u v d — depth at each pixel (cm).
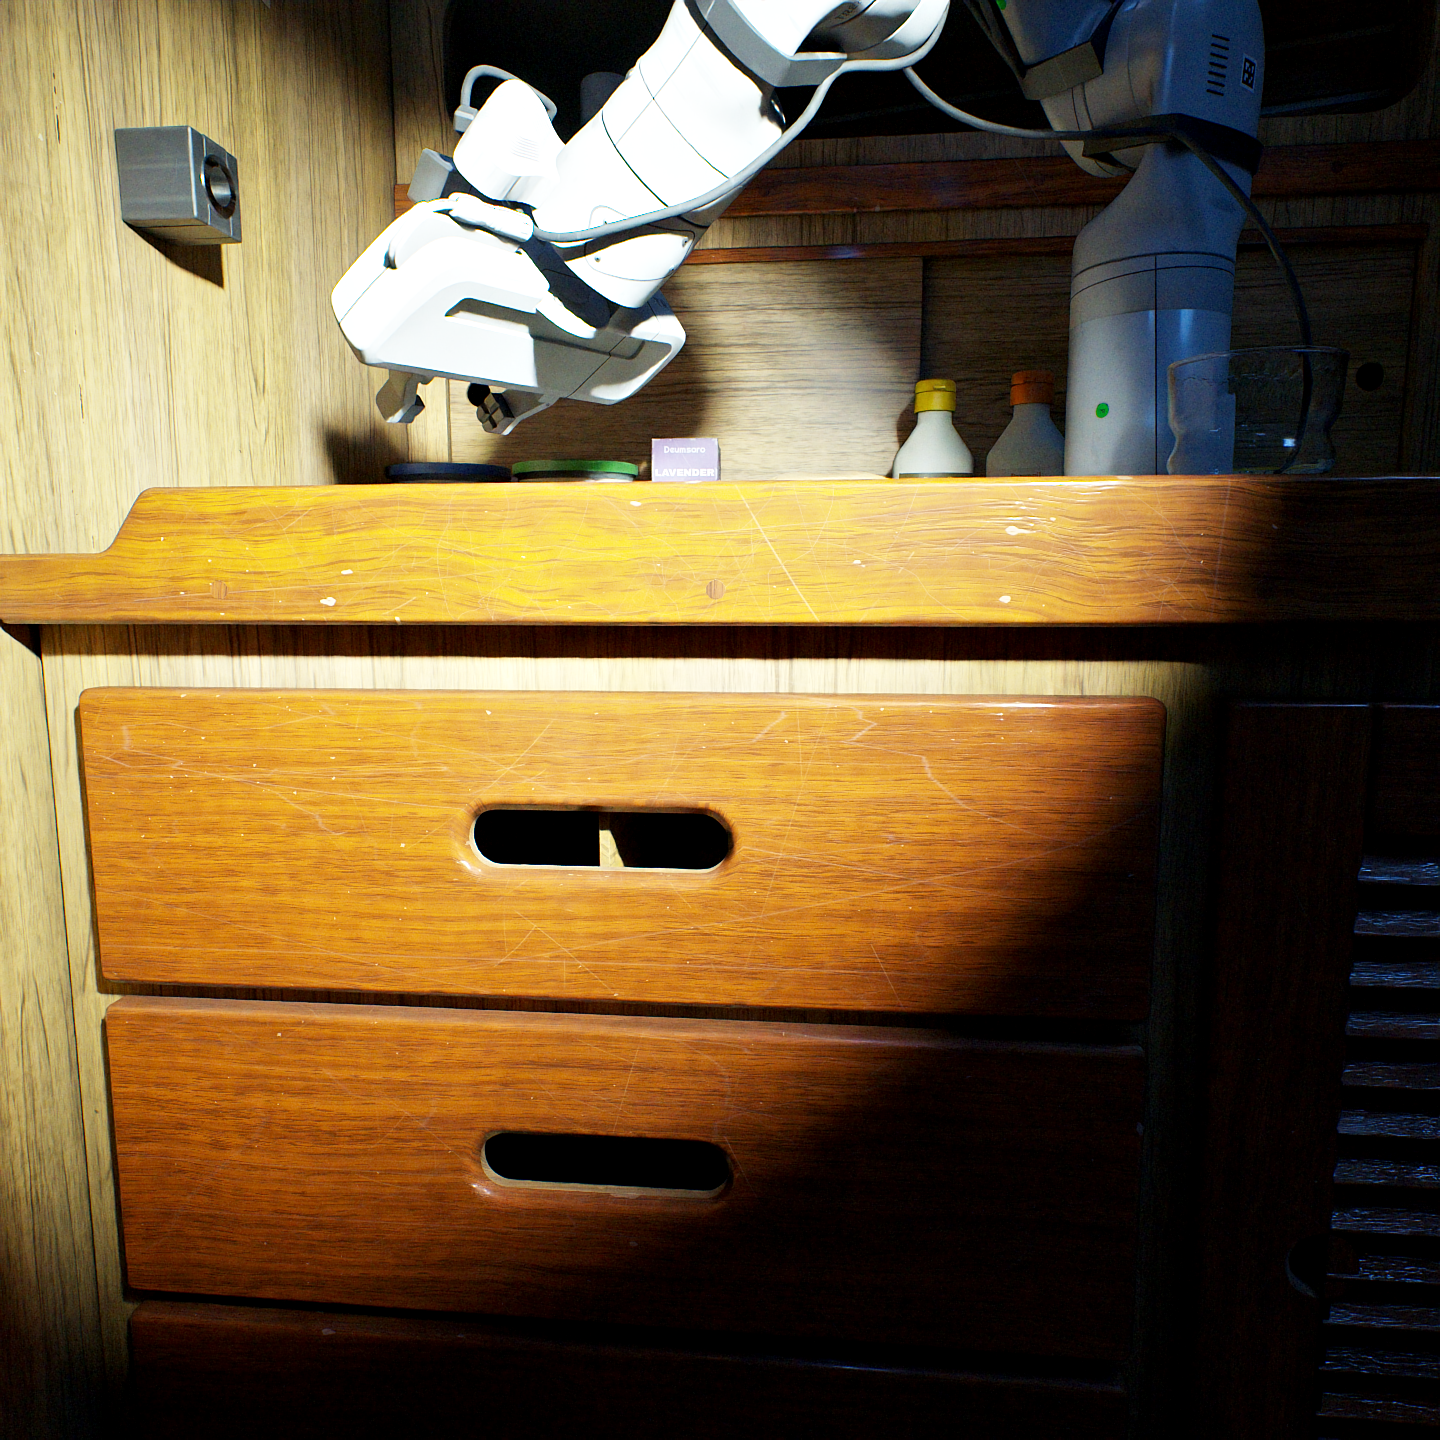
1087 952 49.6
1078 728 48.3
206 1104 55.7
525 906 52.3
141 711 53.0
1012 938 49.9
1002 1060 50.8
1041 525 46.0
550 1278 54.9
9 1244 53.7
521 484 48.4
